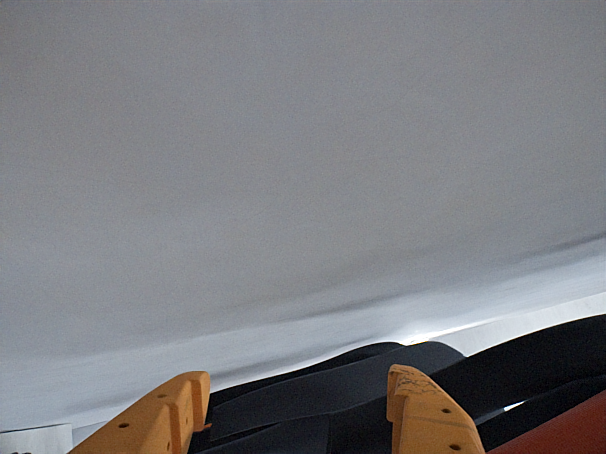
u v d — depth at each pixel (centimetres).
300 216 13.1
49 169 7.8
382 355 86.5
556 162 14.0
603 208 22.6
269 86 7.1
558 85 9.3
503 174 13.9
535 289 71.3
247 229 13.1
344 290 27.7
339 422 37.0
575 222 24.4
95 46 5.5
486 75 8.3
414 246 20.6
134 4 5.1
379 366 85.0
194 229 12.1
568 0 6.8
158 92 6.6
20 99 6.1
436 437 6.8
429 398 8.0
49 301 15.2
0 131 6.6
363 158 10.4
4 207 8.7
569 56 8.3
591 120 11.4
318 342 68.7
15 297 14.0
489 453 26.3
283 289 22.9
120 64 5.9
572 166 14.7
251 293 21.9
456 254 25.1
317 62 6.8
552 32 7.5
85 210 9.6
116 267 13.5
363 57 6.9
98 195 9.1
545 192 17.0
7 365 24.8
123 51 5.7
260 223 12.9
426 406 7.7
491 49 7.5
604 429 27.9
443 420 7.3
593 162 14.9
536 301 121.6
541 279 55.4
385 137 9.7
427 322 89.7
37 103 6.2
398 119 9.0
